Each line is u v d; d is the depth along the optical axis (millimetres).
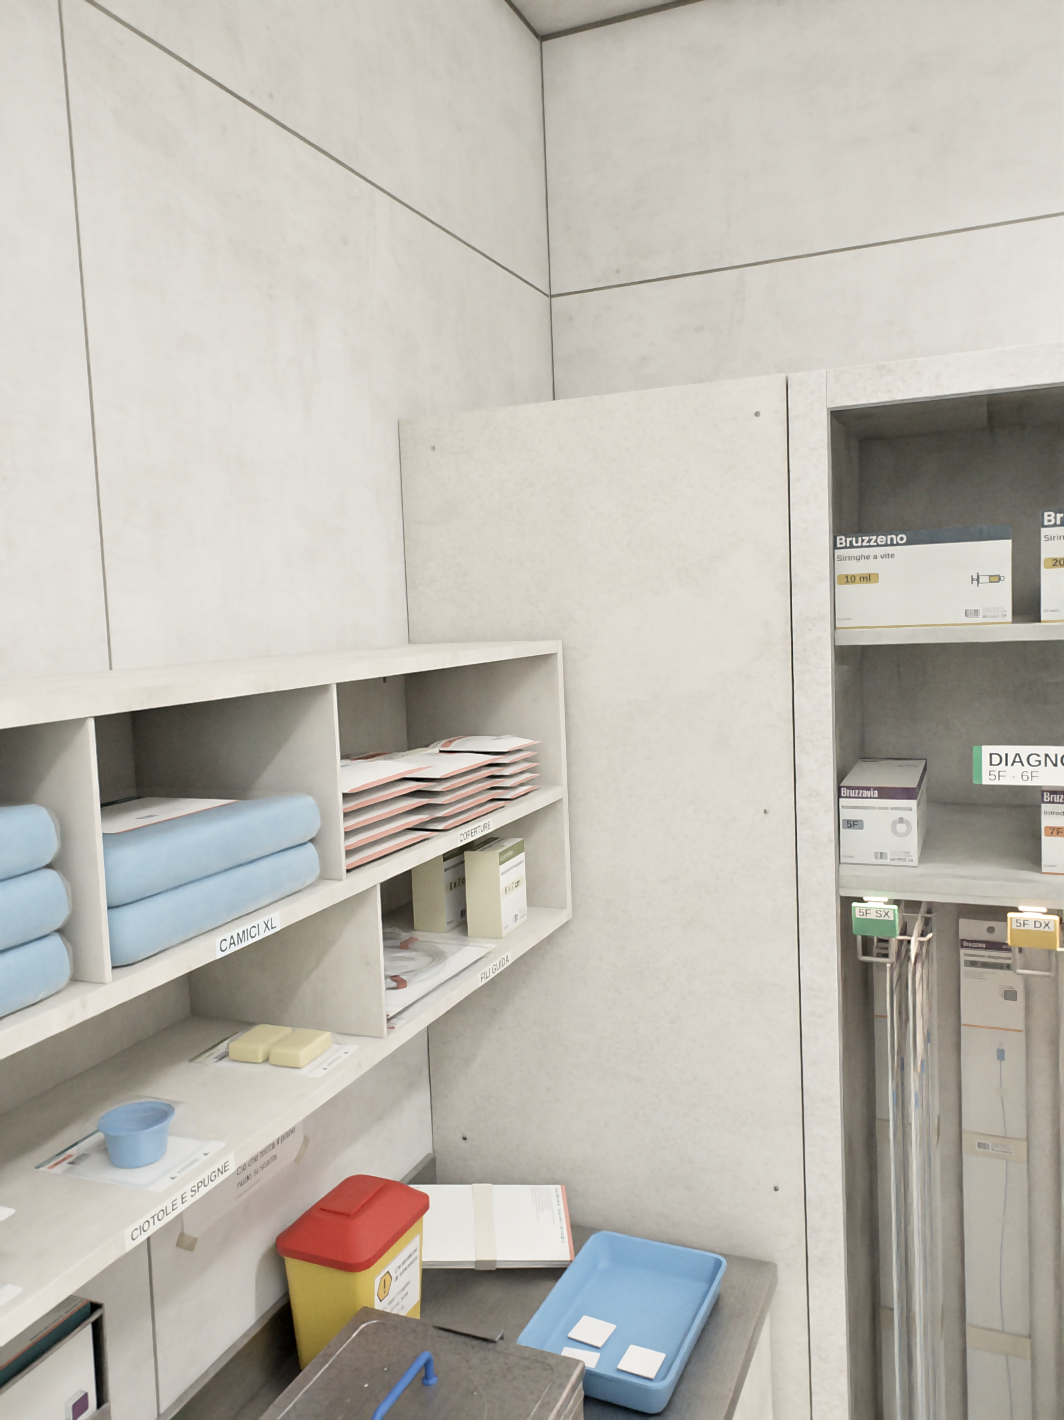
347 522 1649
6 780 863
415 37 1849
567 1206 1794
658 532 1638
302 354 1548
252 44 1453
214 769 1189
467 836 1392
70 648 1164
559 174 2346
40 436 1131
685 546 1625
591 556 1681
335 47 1630
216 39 1387
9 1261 821
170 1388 1301
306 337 1557
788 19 2149
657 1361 1437
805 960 1608
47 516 1138
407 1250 1486
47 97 1145
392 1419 1174
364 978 1216
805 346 2188
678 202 2257
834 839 1581
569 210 2345
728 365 2248
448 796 1389
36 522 1125
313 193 1575
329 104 1614
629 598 1664
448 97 1956
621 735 1688
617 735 1690
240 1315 1417
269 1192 1471
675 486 1623
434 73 1909
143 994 1242
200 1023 1284
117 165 1232
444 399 1935
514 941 1548
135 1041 1231
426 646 1639
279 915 1035
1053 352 1420
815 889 1593
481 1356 1269
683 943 1680
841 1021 1604
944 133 2063
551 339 2387
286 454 1512
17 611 1103
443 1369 1246
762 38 2170
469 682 1733
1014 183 2027
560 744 1684
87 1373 1086
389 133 1769
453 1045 1848
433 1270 1664
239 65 1428
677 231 2263
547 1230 1687
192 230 1343
